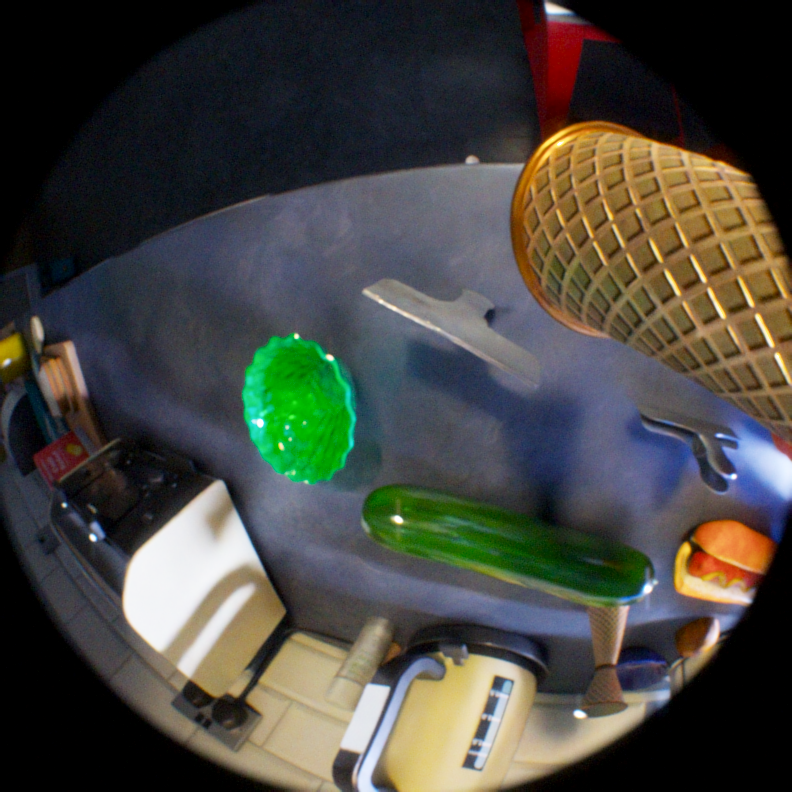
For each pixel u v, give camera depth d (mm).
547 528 216
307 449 296
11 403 770
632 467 200
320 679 429
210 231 244
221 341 285
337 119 974
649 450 191
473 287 196
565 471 220
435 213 186
